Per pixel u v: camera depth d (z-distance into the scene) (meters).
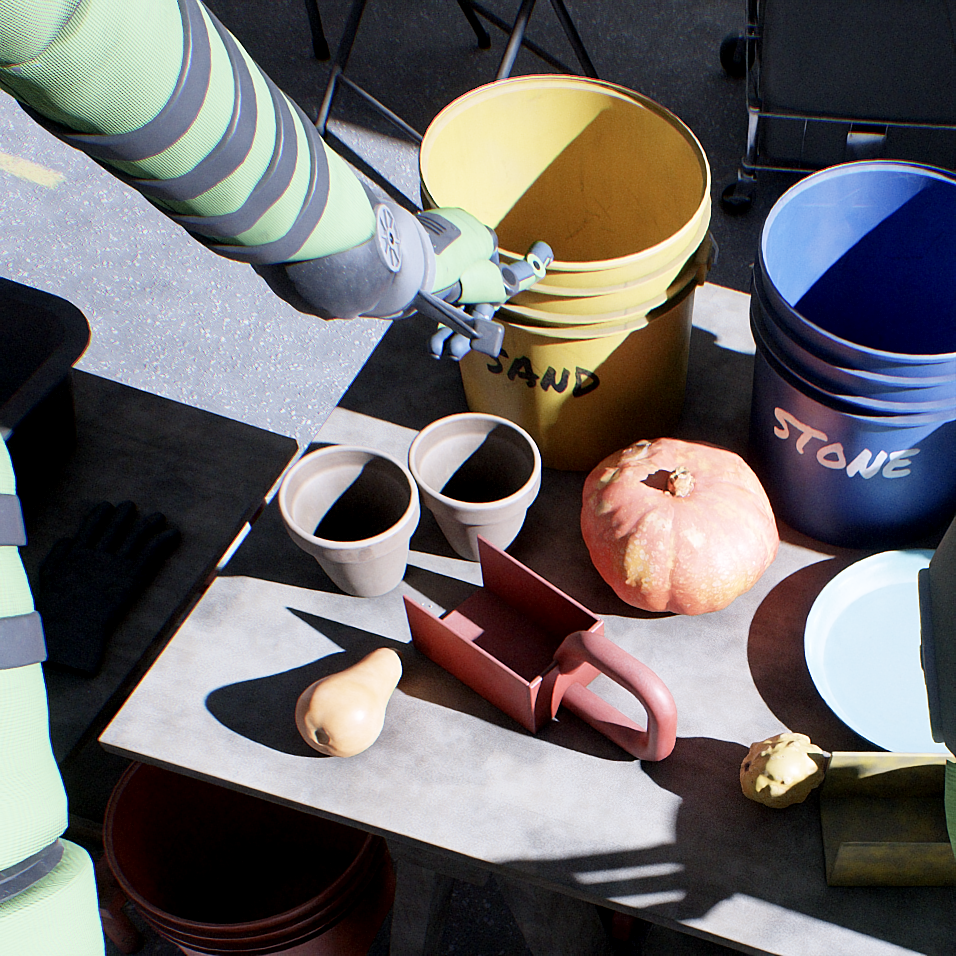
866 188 1.161
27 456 1.551
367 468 1.120
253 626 1.121
